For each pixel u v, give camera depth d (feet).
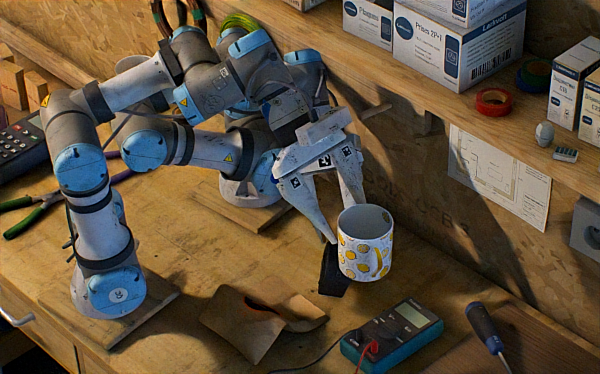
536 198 7.051
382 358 7.010
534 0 6.425
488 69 6.417
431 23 6.264
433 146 7.496
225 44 7.477
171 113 8.987
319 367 7.119
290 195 6.249
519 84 6.356
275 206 8.097
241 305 7.281
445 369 7.069
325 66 7.786
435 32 6.270
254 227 7.951
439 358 7.133
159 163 7.221
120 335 7.276
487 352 7.159
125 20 9.395
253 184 7.534
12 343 10.514
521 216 7.195
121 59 9.046
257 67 6.269
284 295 7.552
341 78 7.724
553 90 6.050
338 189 8.301
